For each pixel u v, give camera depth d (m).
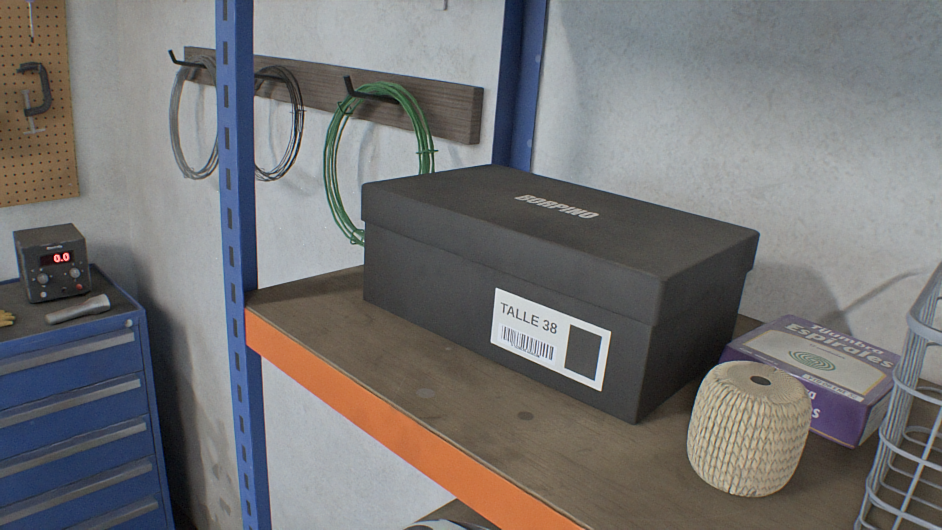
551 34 0.842
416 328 0.636
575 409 0.520
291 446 1.583
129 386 1.745
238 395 0.700
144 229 2.006
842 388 0.495
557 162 0.877
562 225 0.564
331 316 0.646
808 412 0.413
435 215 0.588
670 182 0.770
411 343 0.606
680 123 0.746
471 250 0.569
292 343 0.597
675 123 0.750
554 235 0.535
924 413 0.544
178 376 2.046
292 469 1.606
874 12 0.582
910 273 0.607
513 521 0.438
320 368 0.571
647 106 0.770
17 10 1.654
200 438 2.023
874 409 0.484
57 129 1.829
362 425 0.543
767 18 0.653
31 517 1.663
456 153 1.002
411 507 1.277
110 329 1.697
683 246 0.535
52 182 1.862
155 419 1.867
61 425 1.665
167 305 1.987
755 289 0.723
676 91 0.741
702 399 0.437
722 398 0.419
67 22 1.776
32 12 1.683
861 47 0.597
